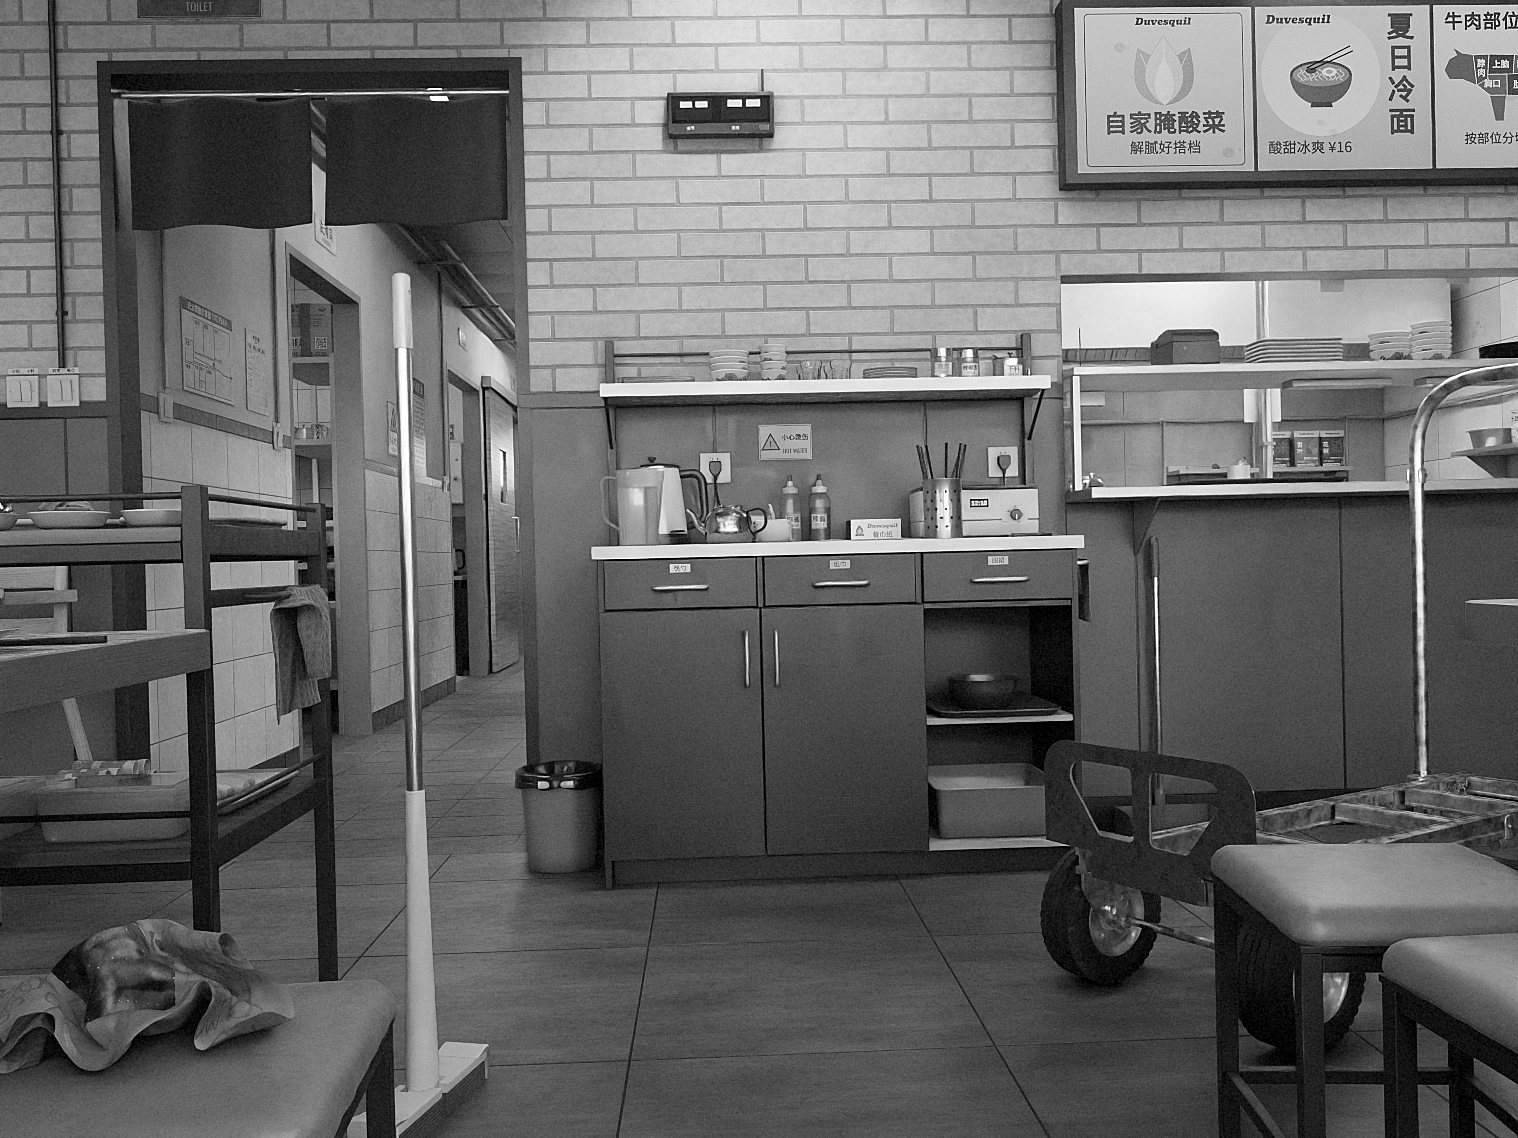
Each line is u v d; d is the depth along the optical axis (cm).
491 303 865.9
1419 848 149.4
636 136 352.2
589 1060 203.5
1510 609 118.6
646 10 352.0
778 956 254.3
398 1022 222.6
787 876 315.9
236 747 438.6
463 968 251.6
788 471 354.6
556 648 352.4
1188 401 794.5
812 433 354.7
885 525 338.6
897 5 354.7
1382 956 127.1
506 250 789.6
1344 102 352.7
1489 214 361.8
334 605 610.9
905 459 355.8
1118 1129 174.7
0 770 346.8
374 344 634.1
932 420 356.0
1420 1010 112.9
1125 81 350.3
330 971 178.2
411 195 356.0
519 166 350.7
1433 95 353.8
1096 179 350.2
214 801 137.5
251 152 355.8
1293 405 797.1
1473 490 342.3
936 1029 213.1
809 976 241.7
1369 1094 183.8
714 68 353.0
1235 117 351.5
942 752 354.3
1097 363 770.6
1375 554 361.3
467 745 564.6
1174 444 794.4
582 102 351.5
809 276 354.4
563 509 352.2
